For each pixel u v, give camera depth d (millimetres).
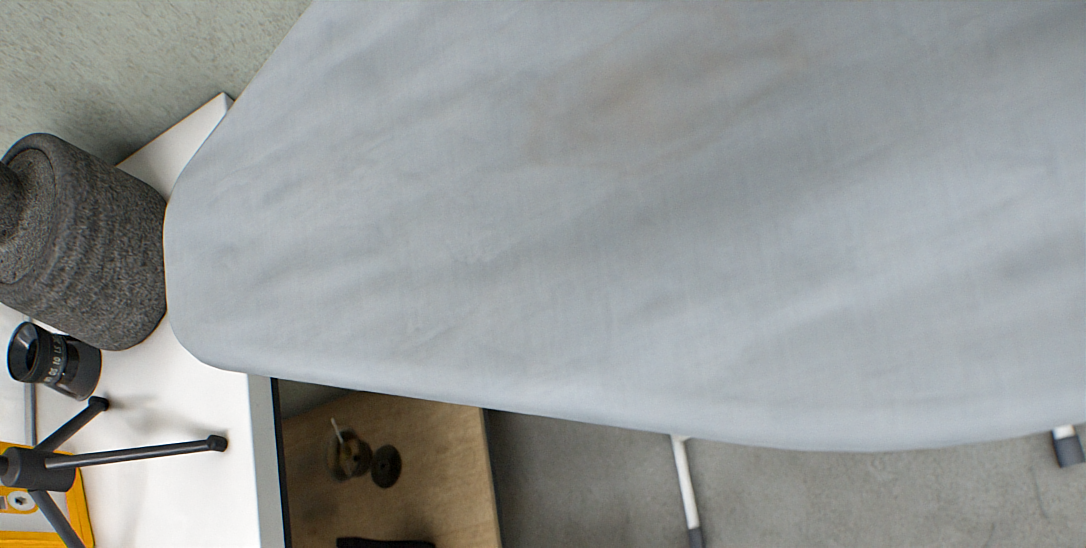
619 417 188
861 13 164
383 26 229
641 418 184
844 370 158
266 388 396
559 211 194
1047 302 143
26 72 372
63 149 350
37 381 409
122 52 373
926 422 152
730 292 171
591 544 1087
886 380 154
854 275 159
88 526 422
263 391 393
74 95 393
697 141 178
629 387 180
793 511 963
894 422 155
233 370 264
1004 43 150
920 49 158
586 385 186
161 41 372
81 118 410
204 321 254
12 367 410
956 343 149
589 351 186
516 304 197
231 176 255
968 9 154
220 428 384
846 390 157
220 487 380
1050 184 144
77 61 372
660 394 177
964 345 148
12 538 372
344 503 945
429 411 899
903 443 160
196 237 260
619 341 182
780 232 167
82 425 392
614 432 1088
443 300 208
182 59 386
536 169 199
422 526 886
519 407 204
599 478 1092
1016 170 147
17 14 340
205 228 258
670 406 177
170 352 409
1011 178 147
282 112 246
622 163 187
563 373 189
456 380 206
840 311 160
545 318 193
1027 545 844
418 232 215
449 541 867
